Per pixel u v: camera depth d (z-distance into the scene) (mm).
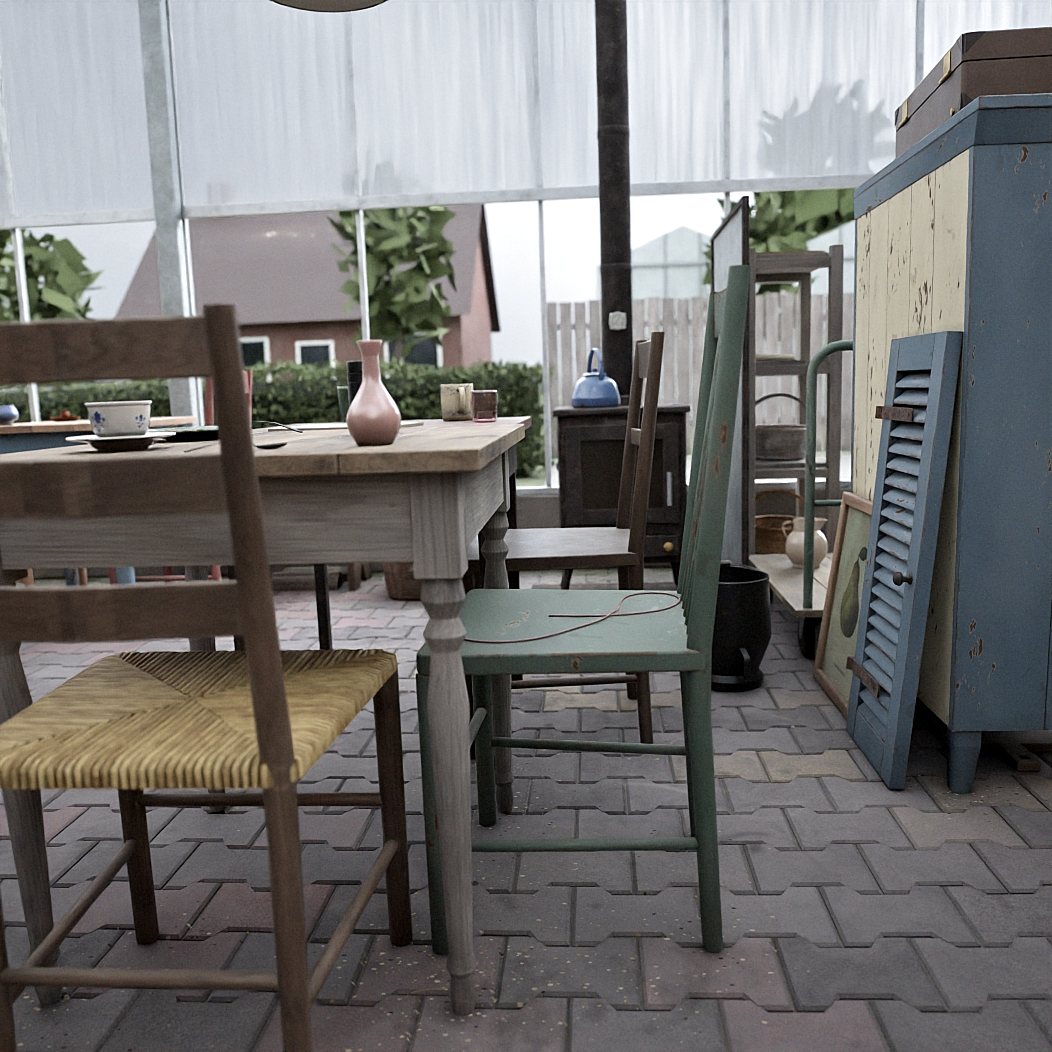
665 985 1234
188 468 831
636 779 1895
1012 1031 1119
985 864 1521
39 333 791
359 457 1033
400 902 1331
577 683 2019
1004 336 1630
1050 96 1546
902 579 1749
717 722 2198
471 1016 1185
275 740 896
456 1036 1148
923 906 1396
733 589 2350
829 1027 1141
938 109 1809
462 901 1157
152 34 3813
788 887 1466
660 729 2173
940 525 1791
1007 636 1714
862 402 2296
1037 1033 1113
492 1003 1216
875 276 2163
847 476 7673
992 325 1629
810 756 1978
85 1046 1145
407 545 1083
